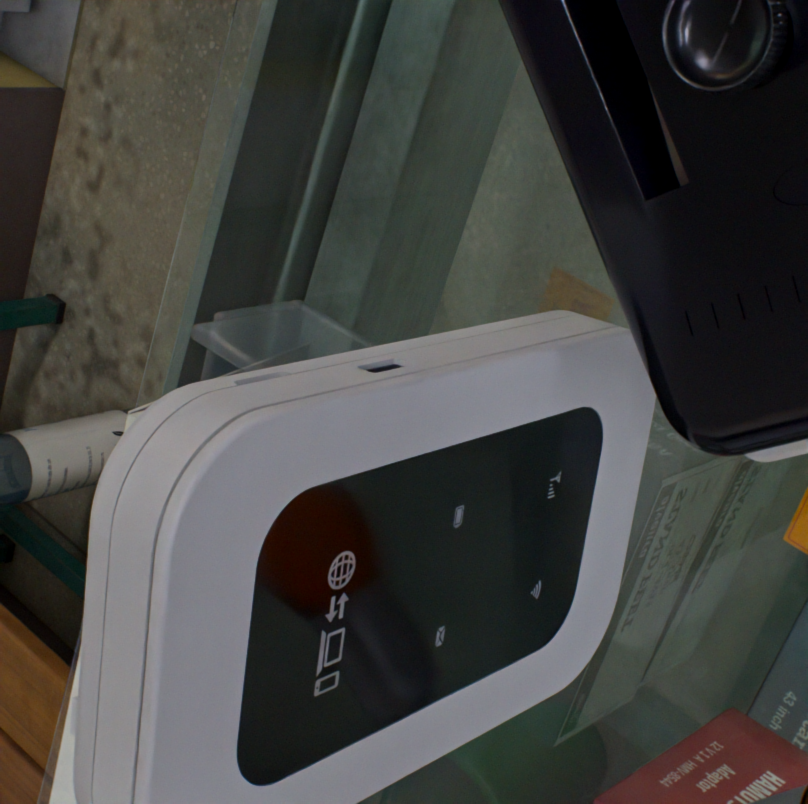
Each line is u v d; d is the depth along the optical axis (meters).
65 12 1.691
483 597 0.211
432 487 0.192
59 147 1.741
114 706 0.167
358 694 0.193
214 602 0.165
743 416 0.180
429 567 0.198
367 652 0.192
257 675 0.176
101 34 1.664
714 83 0.160
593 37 0.178
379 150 0.281
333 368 0.183
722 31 0.160
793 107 0.164
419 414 0.185
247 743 0.178
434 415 0.188
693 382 0.183
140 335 1.706
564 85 0.179
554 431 0.212
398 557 0.191
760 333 0.175
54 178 1.756
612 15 0.200
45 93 1.697
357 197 0.286
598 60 0.178
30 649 1.188
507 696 0.225
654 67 0.171
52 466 1.585
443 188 0.291
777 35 0.154
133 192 1.673
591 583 0.236
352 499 0.180
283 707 0.181
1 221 1.744
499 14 0.276
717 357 0.180
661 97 0.172
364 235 0.286
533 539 0.217
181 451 0.160
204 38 1.564
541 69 0.180
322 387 0.175
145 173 1.656
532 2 0.177
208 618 0.165
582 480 0.223
